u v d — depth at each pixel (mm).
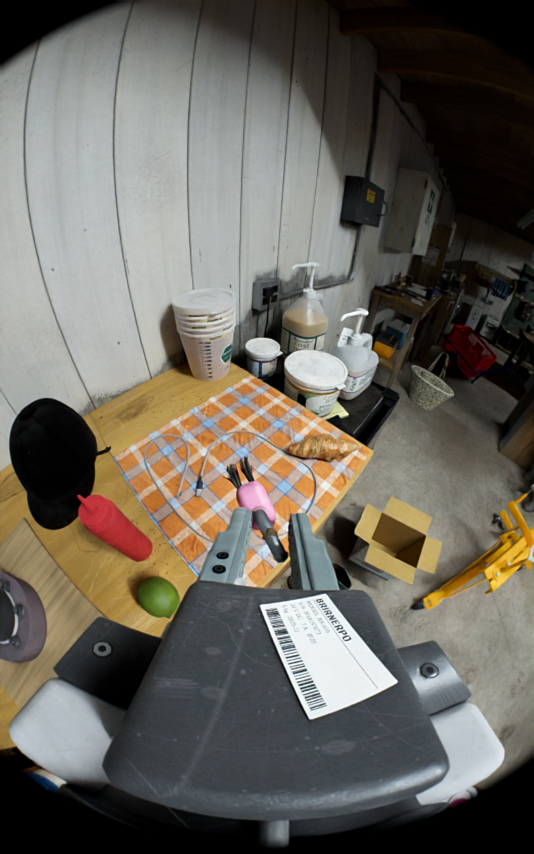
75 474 403
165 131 309
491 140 626
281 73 296
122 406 625
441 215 2337
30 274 315
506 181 1036
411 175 997
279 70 284
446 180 1860
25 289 323
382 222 1257
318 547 101
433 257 1972
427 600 853
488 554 1052
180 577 343
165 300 618
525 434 1435
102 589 301
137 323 593
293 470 514
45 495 351
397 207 1210
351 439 585
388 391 873
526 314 2961
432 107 616
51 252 326
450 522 1255
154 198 420
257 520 132
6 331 328
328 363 716
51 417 377
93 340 516
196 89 253
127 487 454
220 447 548
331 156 670
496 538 1121
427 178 945
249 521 125
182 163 399
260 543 398
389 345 1898
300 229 826
